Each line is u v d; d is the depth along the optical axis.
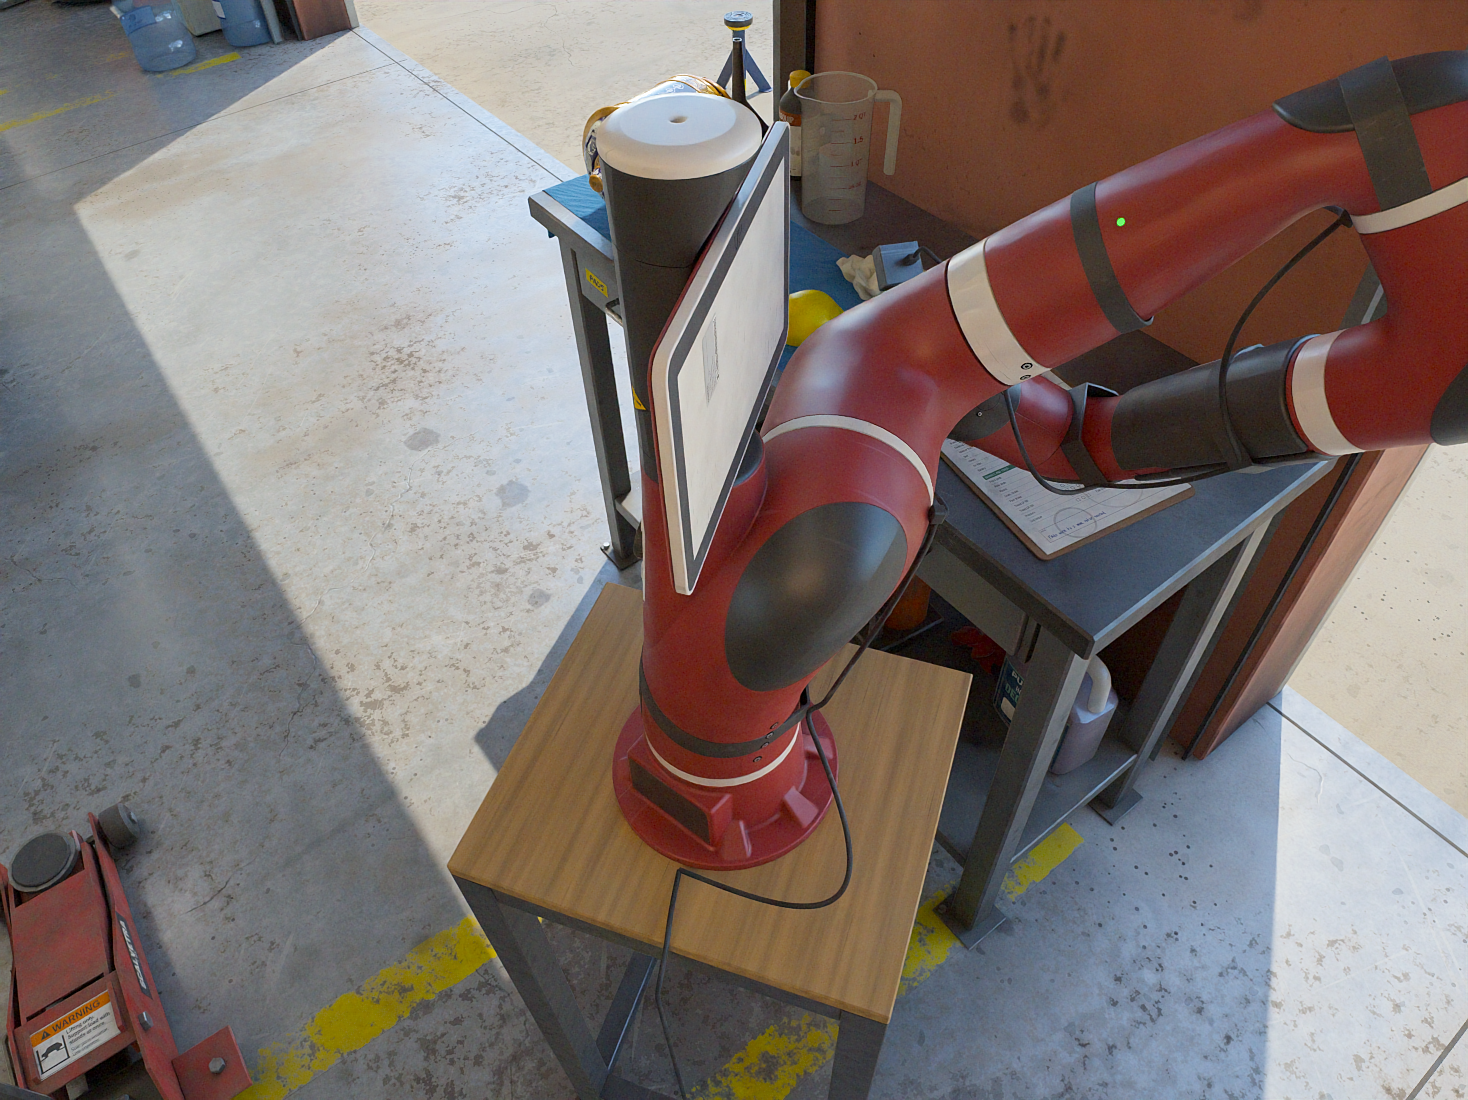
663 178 0.466
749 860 0.859
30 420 2.734
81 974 1.529
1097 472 0.896
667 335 0.451
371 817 1.875
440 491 2.475
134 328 3.022
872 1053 0.851
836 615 0.640
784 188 0.621
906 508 0.657
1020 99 1.523
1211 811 1.824
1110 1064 1.538
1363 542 1.610
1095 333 0.675
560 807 0.910
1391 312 0.608
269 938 1.719
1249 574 1.499
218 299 3.112
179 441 2.644
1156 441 0.814
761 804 0.861
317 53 4.498
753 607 0.650
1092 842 1.793
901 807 0.899
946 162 1.712
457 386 2.759
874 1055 0.853
